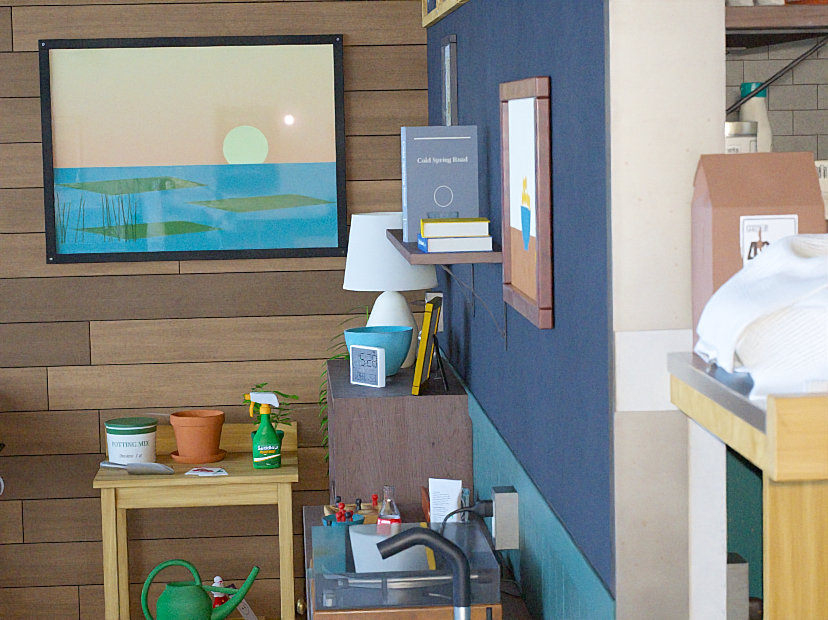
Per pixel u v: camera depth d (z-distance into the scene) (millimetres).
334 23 6114
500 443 4166
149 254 6114
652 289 2712
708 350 2498
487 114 4355
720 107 2696
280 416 6210
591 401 2945
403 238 4346
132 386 6173
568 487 3217
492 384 4399
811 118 6234
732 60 6204
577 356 3077
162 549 6223
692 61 2688
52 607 6217
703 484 2744
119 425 5973
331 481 5696
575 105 3029
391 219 5373
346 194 6163
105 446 6184
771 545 2729
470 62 4722
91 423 6175
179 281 6153
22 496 6181
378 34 6126
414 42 6135
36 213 6107
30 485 6179
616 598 2747
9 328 6132
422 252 3977
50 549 6201
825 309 2295
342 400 4889
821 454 2128
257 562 6246
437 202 4333
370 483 4911
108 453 6040
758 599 2868
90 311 6144
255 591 6253
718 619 2762
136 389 6174
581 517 3079
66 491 6188
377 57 6132
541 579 3597
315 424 6219
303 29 6110
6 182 6093
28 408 6158
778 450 2124
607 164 2727
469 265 4886
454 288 5351
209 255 6126
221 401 6194
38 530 6193
